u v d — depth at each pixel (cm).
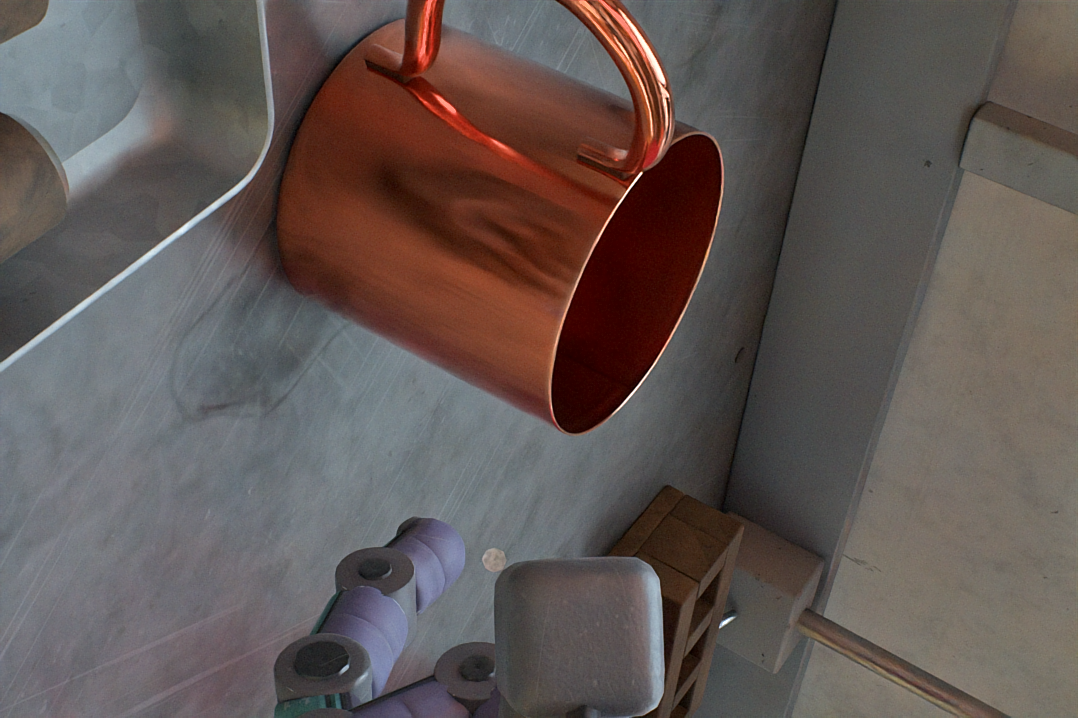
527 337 37.8
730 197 73.2
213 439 43.3
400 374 51.5
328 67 40.2
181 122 34.5
